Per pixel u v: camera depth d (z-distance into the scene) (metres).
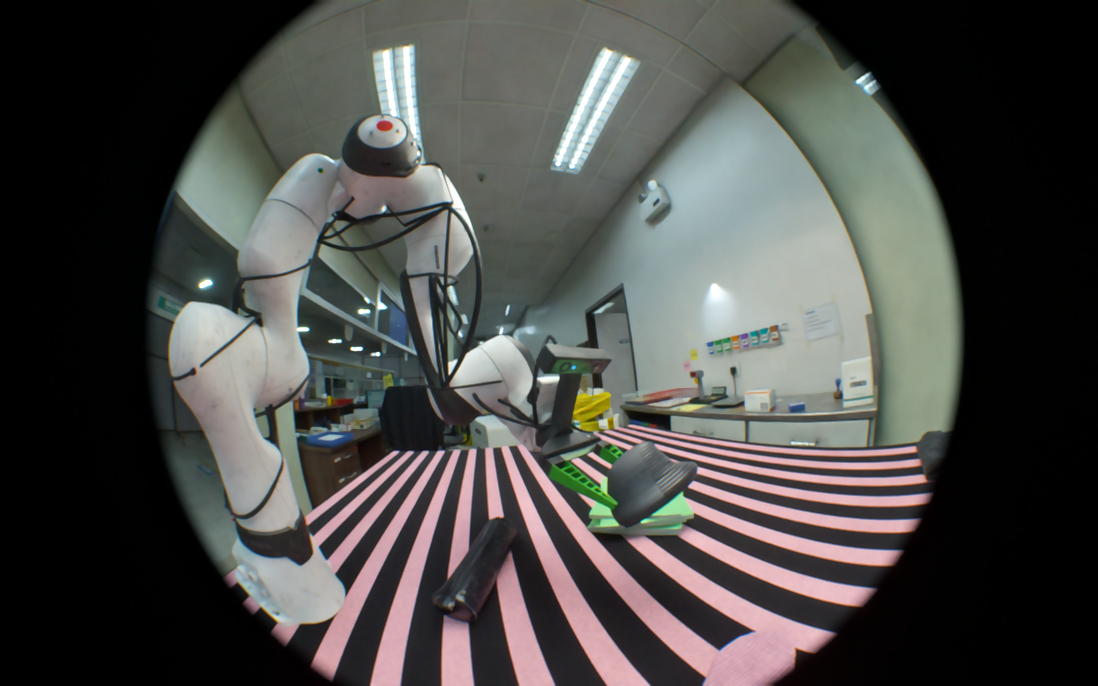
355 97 0.679
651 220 1.823
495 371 0.357
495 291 4.562
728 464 0.512
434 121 1.134
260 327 0.145
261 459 0.103
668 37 0.558
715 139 1.037
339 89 0.549
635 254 2.138
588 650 0.105
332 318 1.694
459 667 0.067
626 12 0.442
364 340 7.879
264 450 0.112
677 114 1.170
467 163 1.610
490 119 1.233
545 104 1.164
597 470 0.696
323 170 0.174
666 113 1.181
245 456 0.083
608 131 1.413
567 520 0.421
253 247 0.113
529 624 0.152
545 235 2.876
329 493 0.956
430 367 0.317
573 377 0.341
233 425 0.077
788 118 0.564
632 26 0.537
